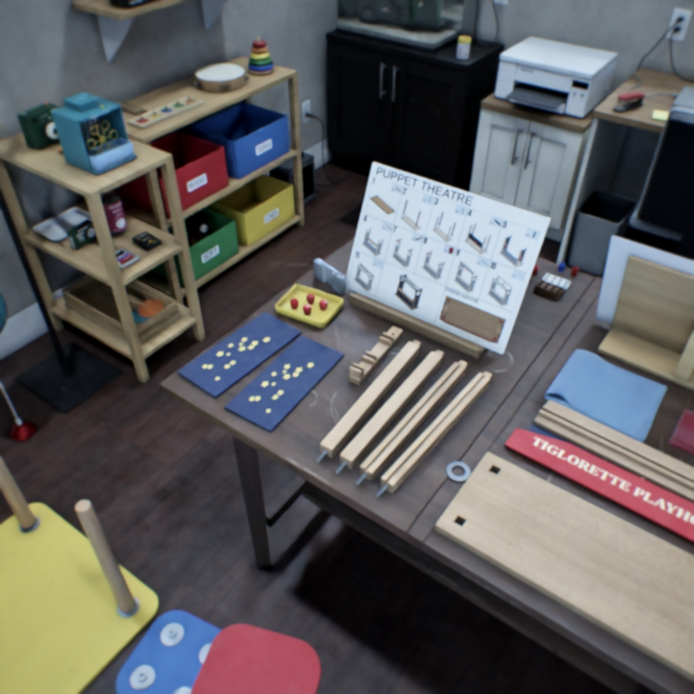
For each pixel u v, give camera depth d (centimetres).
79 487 207.0
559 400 131.0
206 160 257.7
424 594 180.8
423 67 307.0
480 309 140.7
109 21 228.1
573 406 129.5
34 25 214.2
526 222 131.4
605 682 142.6
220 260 288.3
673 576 101.0
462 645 170.3
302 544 192.2
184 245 231.2
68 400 234.7
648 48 281.5
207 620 174.9
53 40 221.3
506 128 294.7
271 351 141.4
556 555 103.6
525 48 288.1
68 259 223.5
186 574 184.9
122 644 168.2
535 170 297.5
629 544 105.2
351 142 357.3
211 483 208.5
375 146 349.2
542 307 154.5
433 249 143.6
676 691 90.1
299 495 186.3
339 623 174.5
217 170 264.9
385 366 138.9
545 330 148.2
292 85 280.2
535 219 130.3
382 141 343.7
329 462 119.6
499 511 109.7
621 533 106.7
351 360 140.3
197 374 135.9
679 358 139.5
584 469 117.2
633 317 139.8
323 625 174.1
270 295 283.2
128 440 221.6
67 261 224.3
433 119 319.7
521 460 120.2
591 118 279.2
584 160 266.9
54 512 198.0
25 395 237.3
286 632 172.6
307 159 328.3
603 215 301.5
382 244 150.2
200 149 272.1
